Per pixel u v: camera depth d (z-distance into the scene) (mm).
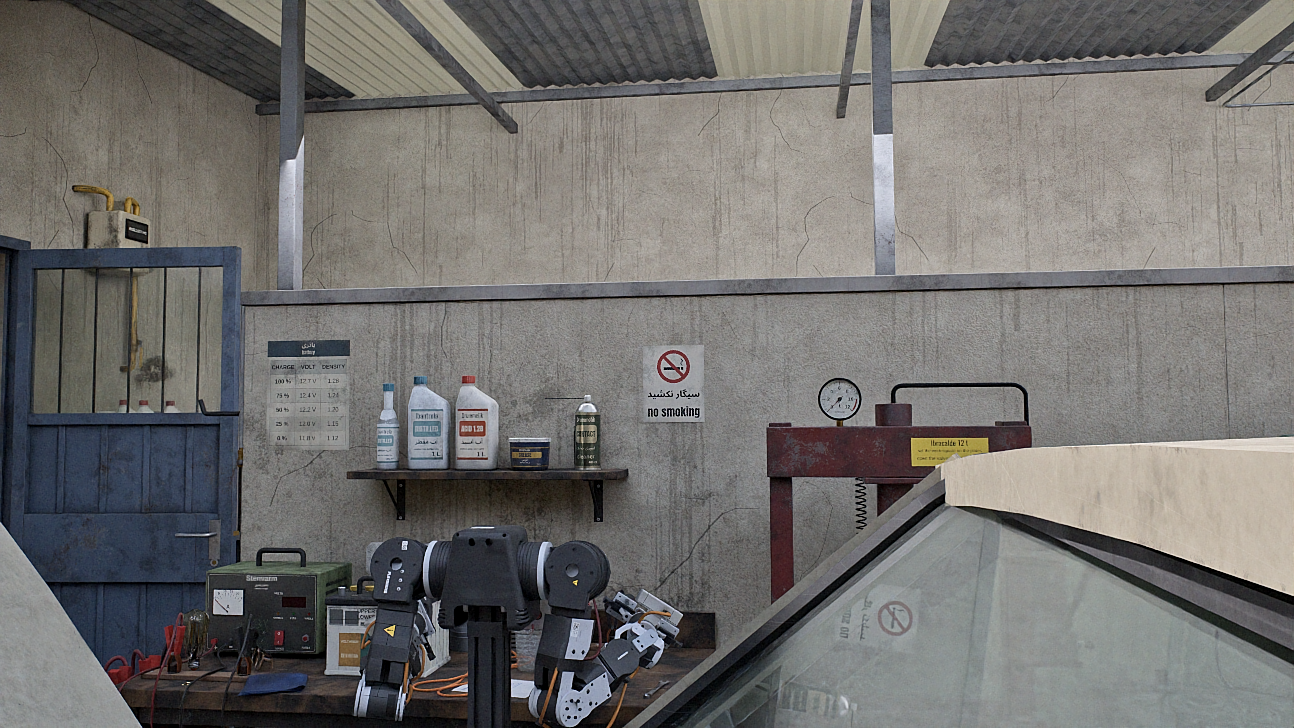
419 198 5359
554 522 2720
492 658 1761
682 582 2663
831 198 5058
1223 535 253
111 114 4321
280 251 2913
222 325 3707
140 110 4513
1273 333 2498
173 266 3735
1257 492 234
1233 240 4784
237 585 2548
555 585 1726
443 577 1753
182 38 4479
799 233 5070
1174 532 286
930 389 2604
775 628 774
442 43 4602
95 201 4214
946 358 2603
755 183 5115
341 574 2640
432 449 2655
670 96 5203
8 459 3771
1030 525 479
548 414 2739
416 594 1790
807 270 5054
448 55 4252
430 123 5375
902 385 2298
